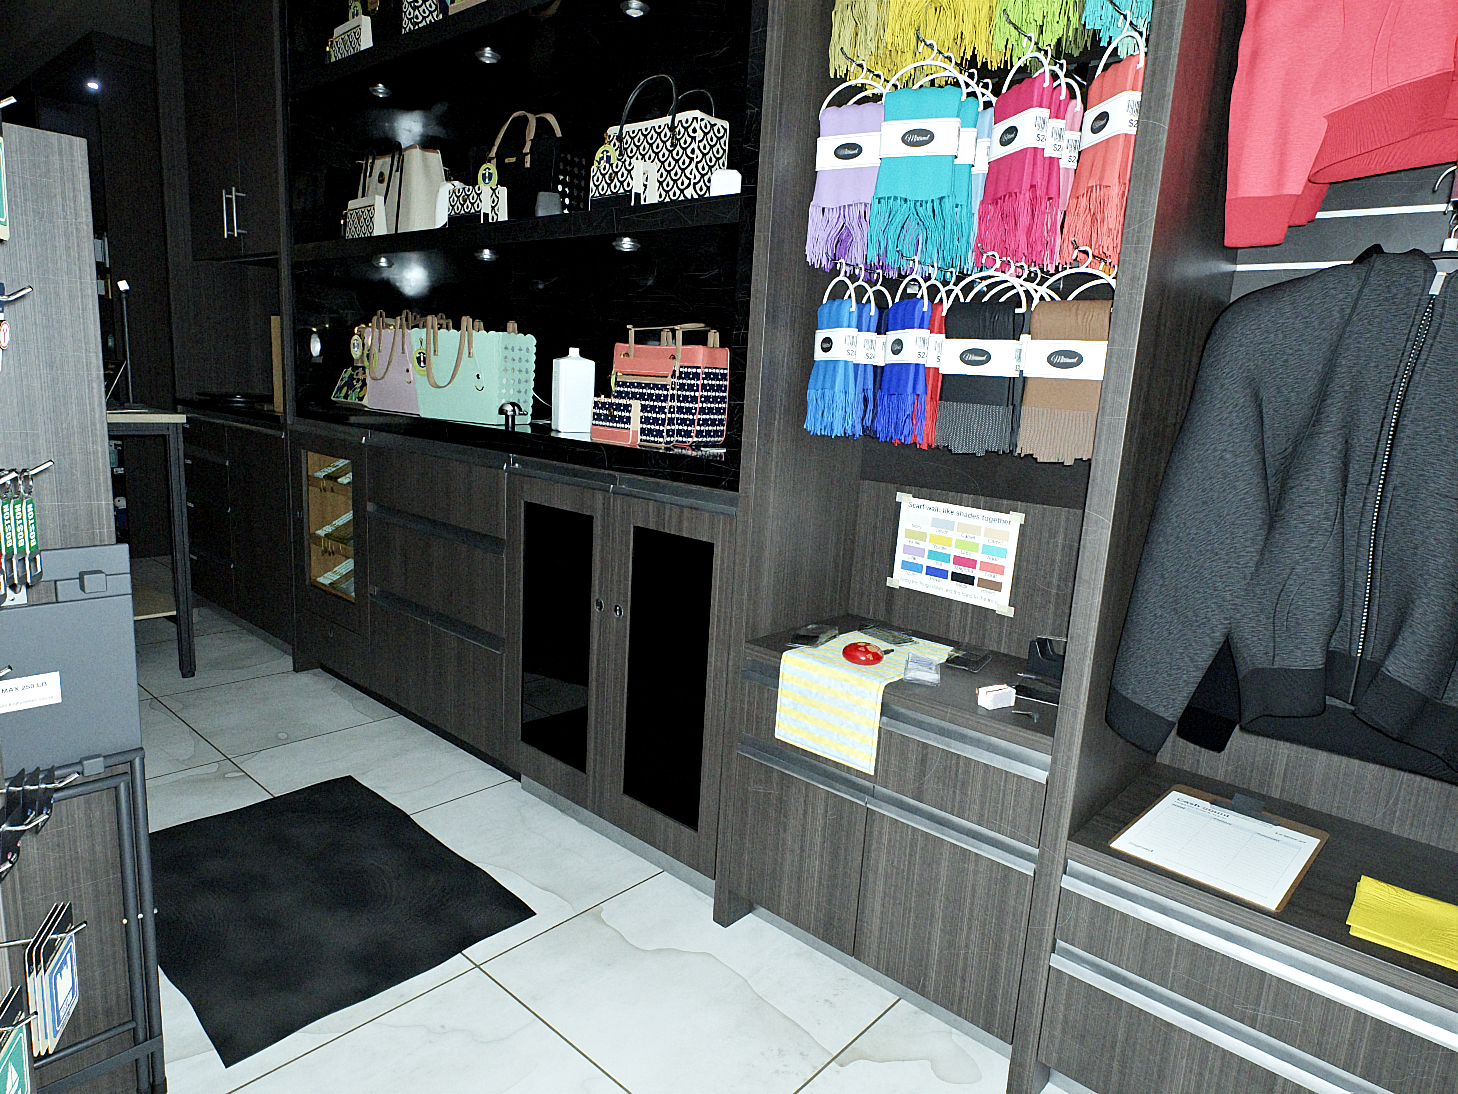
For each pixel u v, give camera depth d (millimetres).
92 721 1159
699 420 2036
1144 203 1181
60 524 1119
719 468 1753
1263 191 1227
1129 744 1508
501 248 2245
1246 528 1167
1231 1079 1223
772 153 1571
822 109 1600
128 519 4665
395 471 2564
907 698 1503
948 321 1463
